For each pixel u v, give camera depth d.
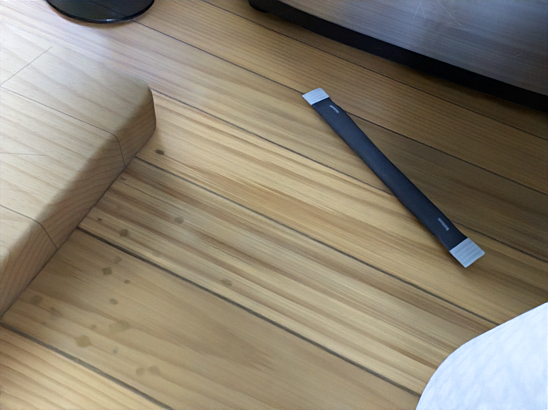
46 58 0.176
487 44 0.210
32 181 0.144
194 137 0.193
